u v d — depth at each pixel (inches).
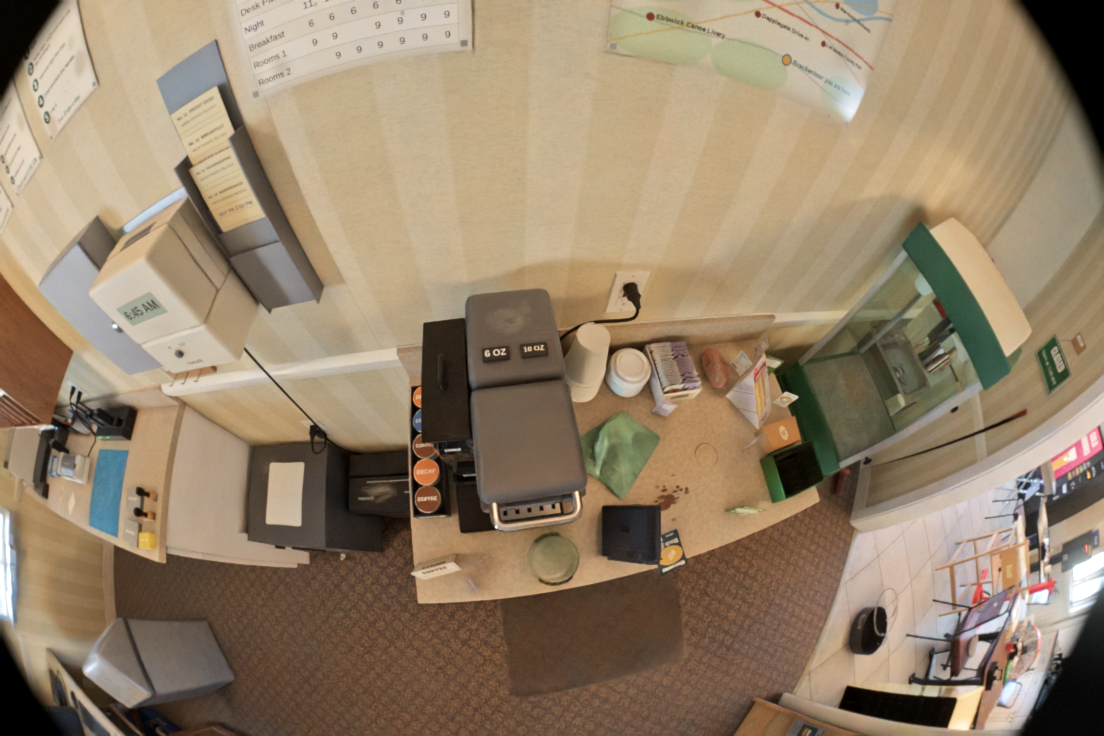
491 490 13.85
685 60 10.64
